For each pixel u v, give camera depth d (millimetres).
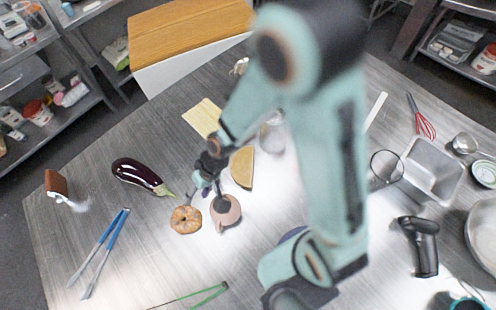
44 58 1370
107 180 741
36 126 1768
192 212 638
